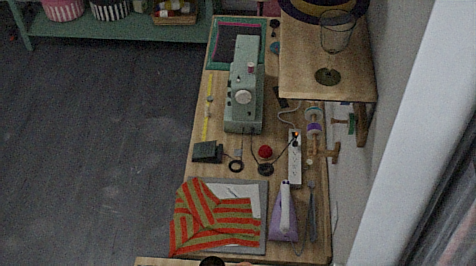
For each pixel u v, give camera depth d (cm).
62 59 378.1
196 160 216.9
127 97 350.9
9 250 273.9
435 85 96.9
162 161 313.4
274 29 278.6
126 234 279.8
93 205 292.5
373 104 123.3
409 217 131.7
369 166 127.6
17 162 313.9
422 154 112.4
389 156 113.8
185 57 378.4
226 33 276.0
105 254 271.8
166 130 330.3
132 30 373.1
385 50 116.6
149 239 277.6
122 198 295.5
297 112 236.9
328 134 212.7
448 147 110.0
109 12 374.4
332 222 183.4
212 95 244.9
